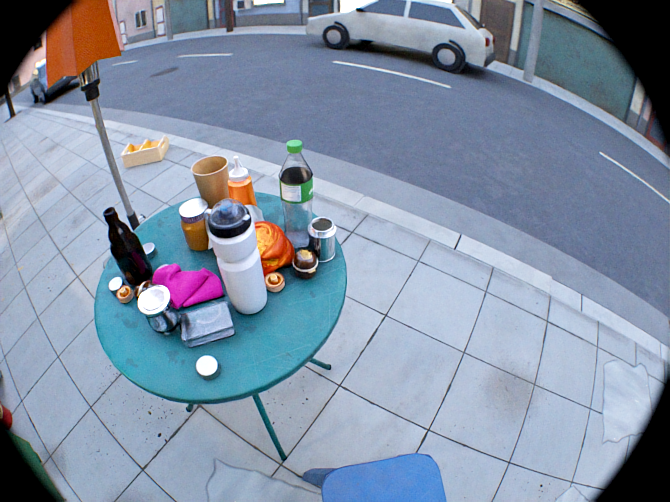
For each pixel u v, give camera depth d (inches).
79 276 62.96
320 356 52.86
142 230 31.07
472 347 53.39
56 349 49.06
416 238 72.35
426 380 49.54
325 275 27.26
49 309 55.64
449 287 62.83
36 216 80.62
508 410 44.42
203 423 43.76
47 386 42.93
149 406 44.56
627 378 43.65
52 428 37.23
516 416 43.44
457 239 72.37
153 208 79.86
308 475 34.42
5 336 48.27
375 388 48.89
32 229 75.80
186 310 24.53
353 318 58.04
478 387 47.99
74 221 77.40
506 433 41.60
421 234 73.23
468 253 69.22
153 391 19.67
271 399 47.40
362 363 51.99
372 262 67.25
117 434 39.99
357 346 54.18
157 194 84.31
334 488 24.13
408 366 51.44
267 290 26.12
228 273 20.95
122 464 36.45
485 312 58.49
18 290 58.42
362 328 56.62
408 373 50.55
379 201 81.20
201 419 44.19
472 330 55.84
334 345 54.31
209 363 20.78
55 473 31.06
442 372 50.39
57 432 37.02
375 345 54.29
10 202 89.64
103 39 29.50
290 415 45.69
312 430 44.09
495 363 50.85
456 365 51.14
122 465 36.33
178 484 36.07
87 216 78.72
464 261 67.71
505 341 53.81
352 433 43.77
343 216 77.06
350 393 48.36
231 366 21.47
